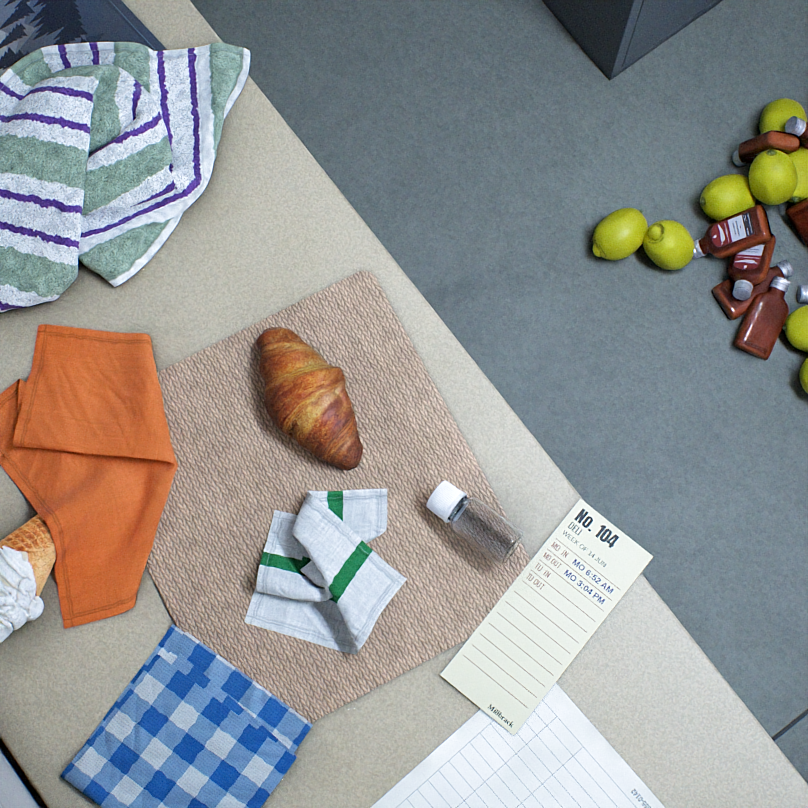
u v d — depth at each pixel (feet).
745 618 7.506
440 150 8.086
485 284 7.910
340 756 4.475
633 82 8.181
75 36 5.007
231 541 4.615
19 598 4.389
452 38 8.239
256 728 4.472
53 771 4.463
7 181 4.679
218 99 4.896
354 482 4.658
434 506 4.556
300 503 4.643
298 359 4.622
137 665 4.536
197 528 4.624
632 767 4.469
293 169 4.909
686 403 7.762
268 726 4.478
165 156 4.799
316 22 8.260
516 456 4.688
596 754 4.476
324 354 4.754
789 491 7.656
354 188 8.034
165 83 4.953
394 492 4.651
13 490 4.660
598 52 8.067
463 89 8.169
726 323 7.863
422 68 8.197
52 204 4.689
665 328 7.856
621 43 7.753
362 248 4.847
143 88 4.835
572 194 8.029
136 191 4.766
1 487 4.662
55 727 4.492
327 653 4.536
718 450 7.705
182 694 4.500
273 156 4.920
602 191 8.033
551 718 4.500
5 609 4.355
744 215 7.742
